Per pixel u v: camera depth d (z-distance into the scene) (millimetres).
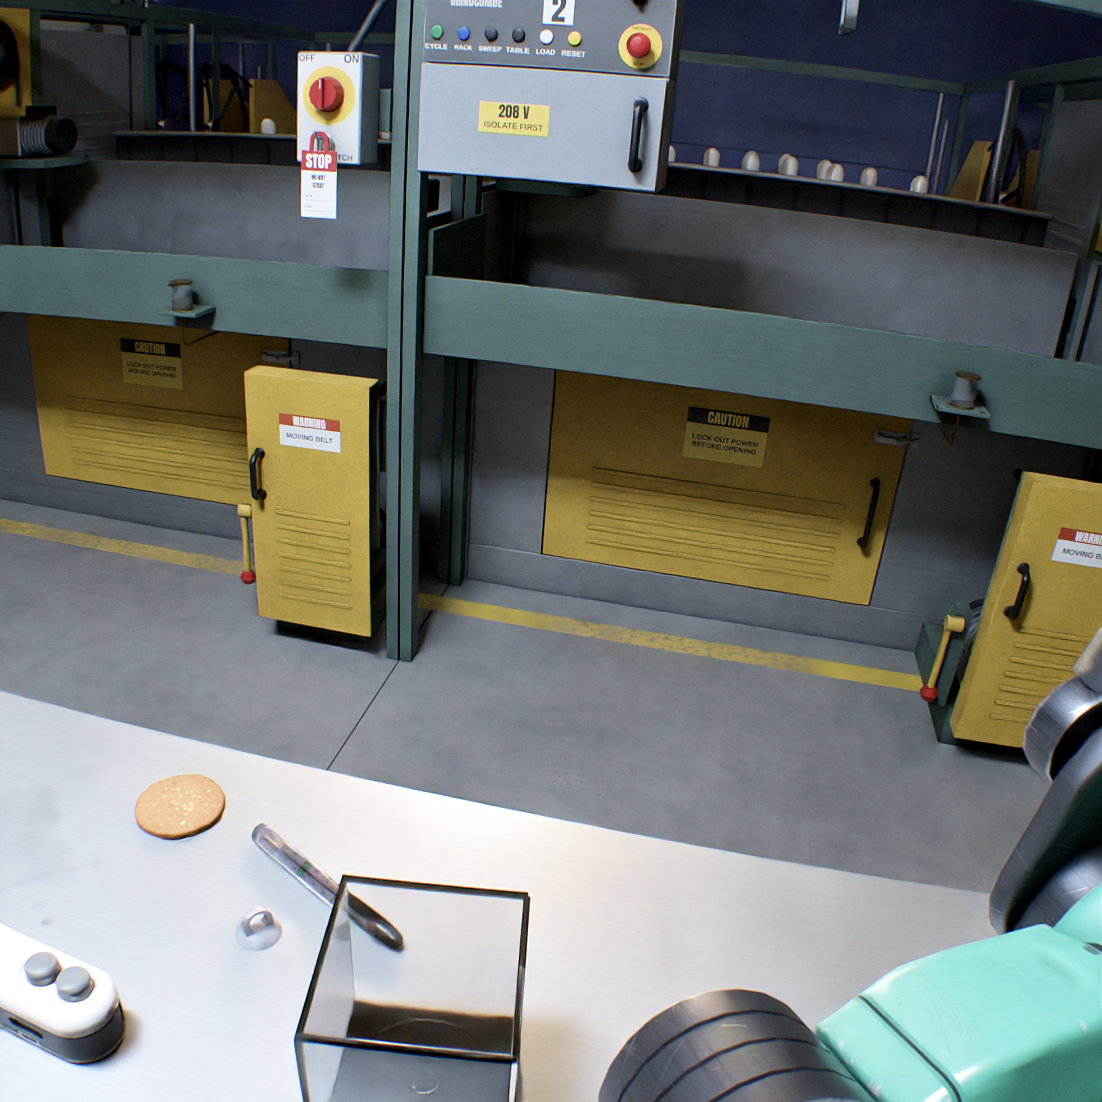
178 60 5666
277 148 2974
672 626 2441
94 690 1977
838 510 2303
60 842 459
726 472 2322
